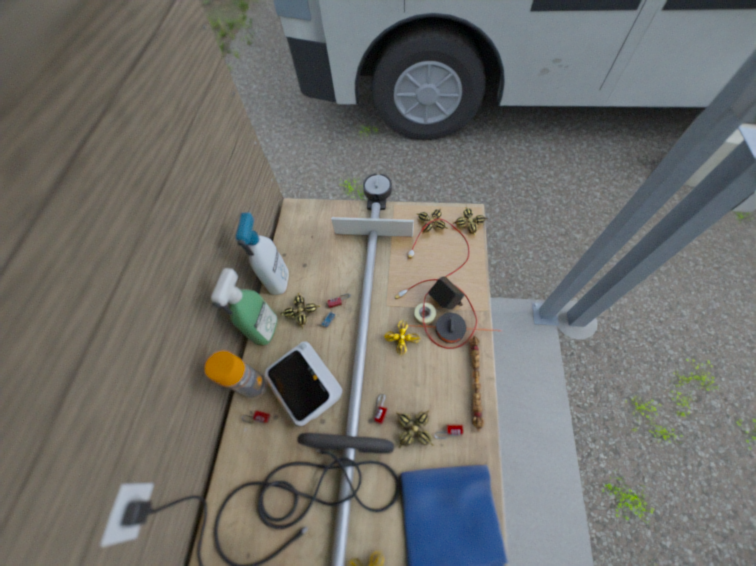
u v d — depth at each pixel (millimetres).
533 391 1690
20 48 207
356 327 970
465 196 2250
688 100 2063
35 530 448
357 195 2281
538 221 2138
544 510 1473
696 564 1375
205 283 794
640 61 1897
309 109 2701
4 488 410
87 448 516
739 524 1425
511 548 1421
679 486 1493
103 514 549
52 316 456
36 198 430
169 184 663
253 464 827
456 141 2475
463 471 776
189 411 757
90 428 520
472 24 1799
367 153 2462
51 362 458
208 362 739
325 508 781
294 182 2370
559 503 1482
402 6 1756
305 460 826
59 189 458
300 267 1065
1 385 402
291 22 1906
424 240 1088
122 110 549
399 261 1058
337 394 837
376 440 711
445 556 718
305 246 1098
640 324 1819
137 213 589
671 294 1886
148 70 598
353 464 785
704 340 1767
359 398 864
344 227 1079
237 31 3243
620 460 1546
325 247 1093
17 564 428
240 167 928
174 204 679
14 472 420
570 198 2205
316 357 880
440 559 715
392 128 2417
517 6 1720
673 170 945
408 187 2305
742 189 945
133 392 599
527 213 2168
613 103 2113
